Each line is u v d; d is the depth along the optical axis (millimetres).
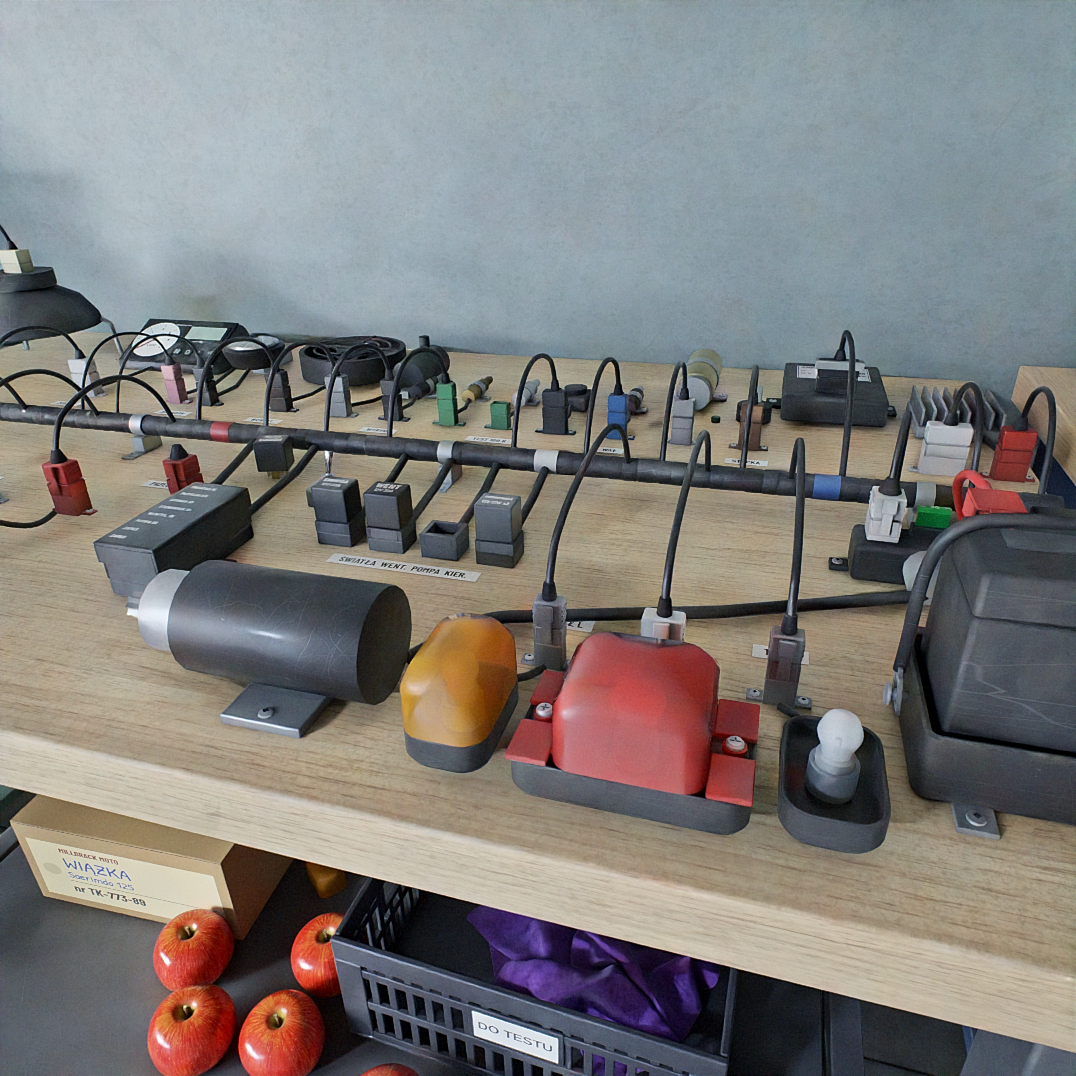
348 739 381
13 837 1147
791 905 295
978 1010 287
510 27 871
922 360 903
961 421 725
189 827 380
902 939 283
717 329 952
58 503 611
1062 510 341
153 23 980
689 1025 866
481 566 529
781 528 570
